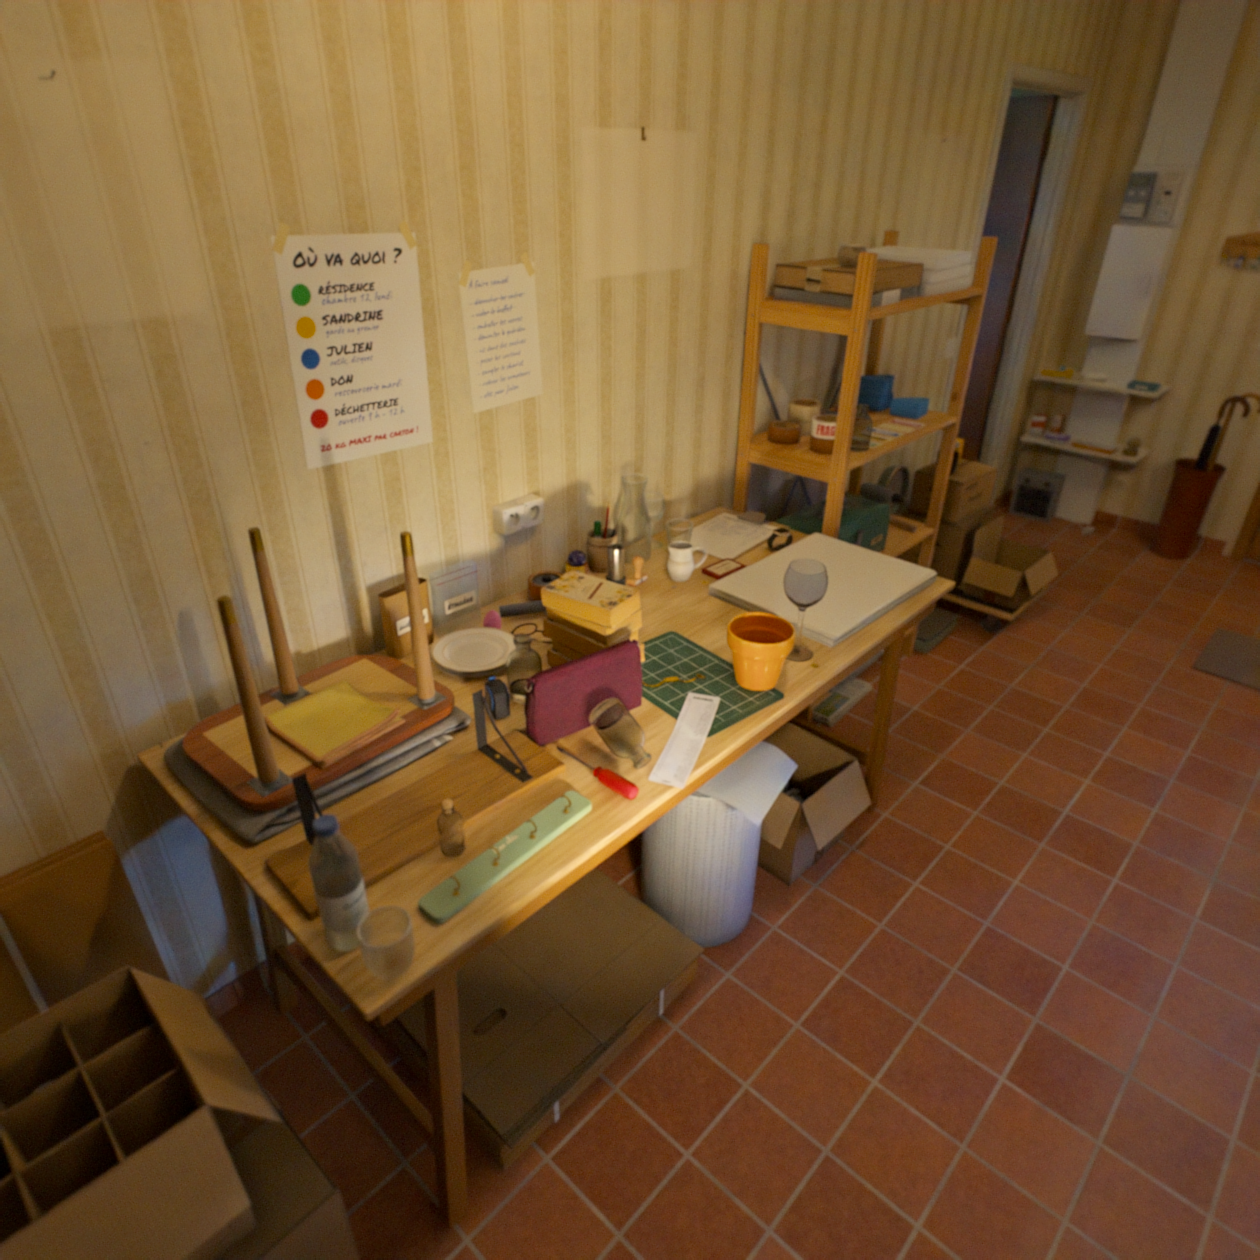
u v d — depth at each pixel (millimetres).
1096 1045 1908
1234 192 3781
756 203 2377
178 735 1649
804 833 2256
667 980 1913
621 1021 1821
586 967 1941
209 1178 1057
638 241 2096
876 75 2585
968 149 3168
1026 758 2824
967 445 4640
